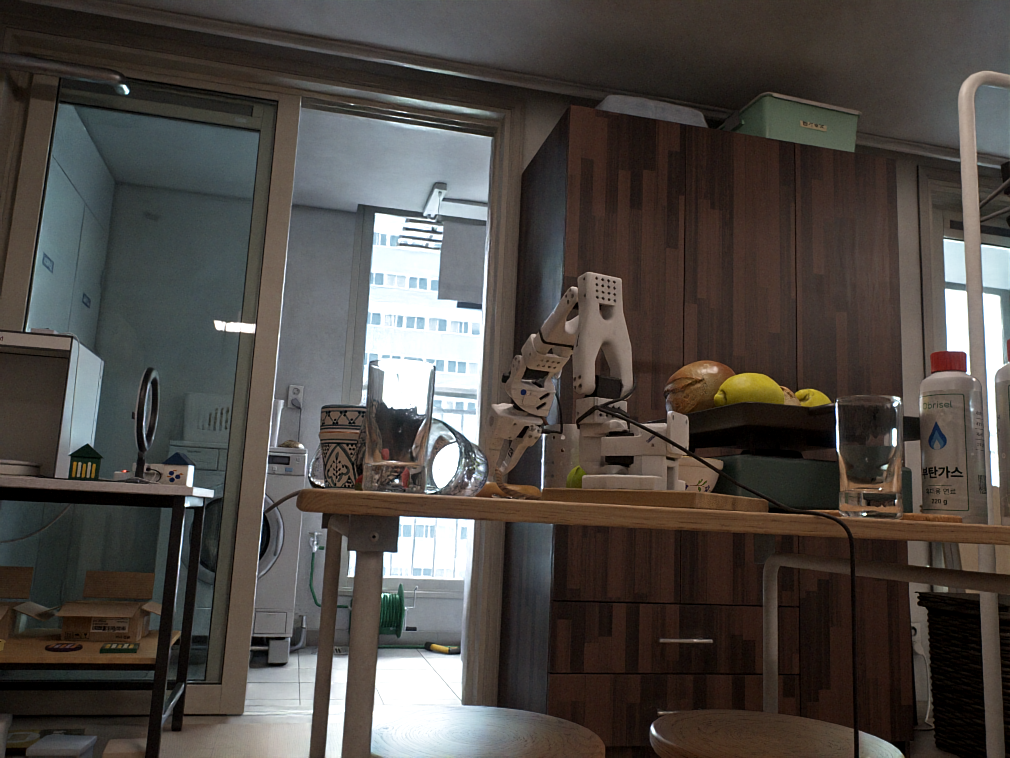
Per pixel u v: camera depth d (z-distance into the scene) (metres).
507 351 3.059
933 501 0.980
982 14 2.599
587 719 2.348
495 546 2.943
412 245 4.461
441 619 4.412
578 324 0.945
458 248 4.103
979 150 3.513
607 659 2.387
